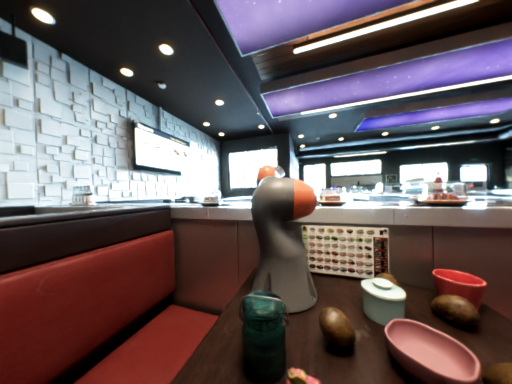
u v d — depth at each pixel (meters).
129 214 0.782
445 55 1.911
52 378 0.520
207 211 0.937
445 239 0.618
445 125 4.780
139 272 0.782
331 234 0.730
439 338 0.364
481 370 0.340
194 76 2.543
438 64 2.046
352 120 4.278
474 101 2.950
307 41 1.868
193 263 0.989
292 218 0.579
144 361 0.651
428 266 0.635
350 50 2.128
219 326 0.471
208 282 0.958
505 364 0.292
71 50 2.041
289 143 4.981
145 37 1.899
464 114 3.455
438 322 0.465
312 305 0.539
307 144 6.327
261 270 0.590
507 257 0.567
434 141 5.497
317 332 0.442
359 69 2.123
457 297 0.456
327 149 6.552
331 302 0.561
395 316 0.448
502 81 2.831
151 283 0.840
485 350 0.382
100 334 0.634
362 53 2.179
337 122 4.378
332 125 4.568
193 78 2.587
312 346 0.403
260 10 1.391
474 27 1.881
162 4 1.576
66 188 2.072
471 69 2.147
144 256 0.807
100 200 2.418
